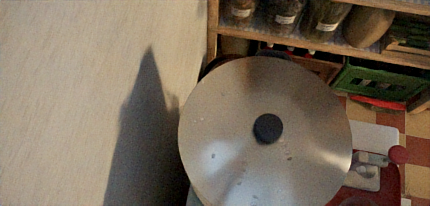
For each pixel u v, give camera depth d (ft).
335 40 4.879
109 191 1.714
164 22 2.229
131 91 1.775
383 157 2.317
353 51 4.826
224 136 1.701
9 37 0.764
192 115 1.773
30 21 0.828
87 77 1.209
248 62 1.881
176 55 2.883
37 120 0.940
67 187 1.212
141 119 2.093
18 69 0.816
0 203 0.843
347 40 4.777
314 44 4.857
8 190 0.866
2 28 0.736
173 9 2.431
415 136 5.787
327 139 1.720
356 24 4.450
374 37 4.522
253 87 1.794
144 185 2.547
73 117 1.157
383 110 5.873
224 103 1.766
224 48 5.905
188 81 3.960
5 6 0.733
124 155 1.864
